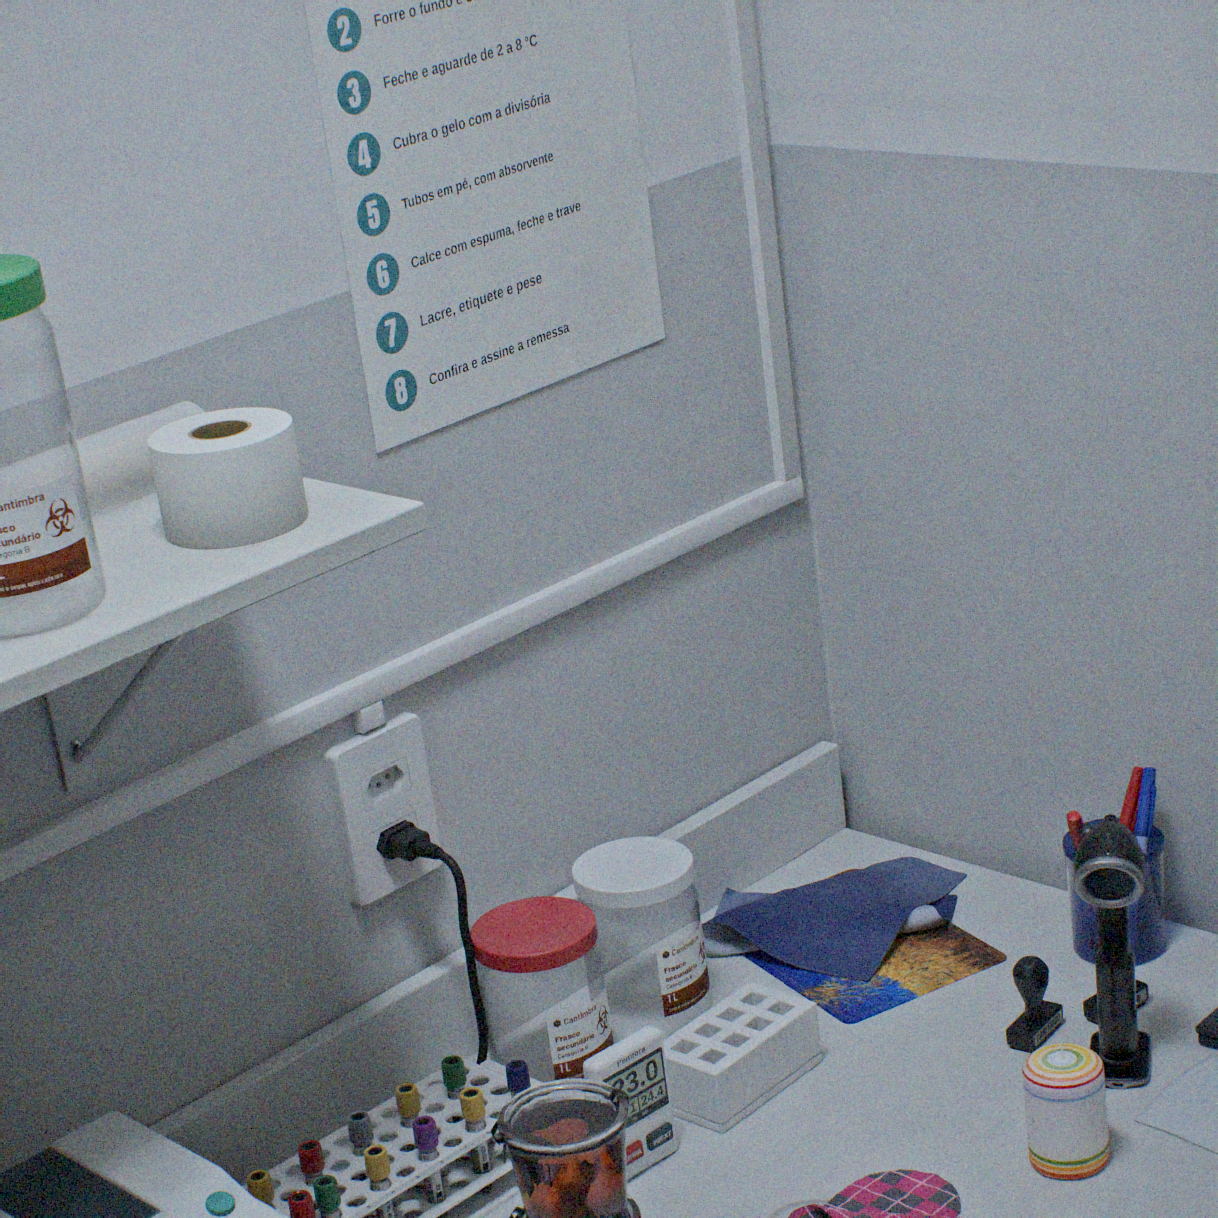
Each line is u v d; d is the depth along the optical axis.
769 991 1.995
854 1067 1.977
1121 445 2.023
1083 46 1.924
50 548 1.462
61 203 1.691
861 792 2.349
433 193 1.908
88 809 1.776
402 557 1.949
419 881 2.017
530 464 2.026
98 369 1.732
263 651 1.871
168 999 1.863
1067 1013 2.011
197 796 1.851
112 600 1.516
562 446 2.047
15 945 1.763
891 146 2.077
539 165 1.976
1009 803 2.231
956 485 2.150
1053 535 2.099
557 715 2.094
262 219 1.806
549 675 2.079
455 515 1.979
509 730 2.058
